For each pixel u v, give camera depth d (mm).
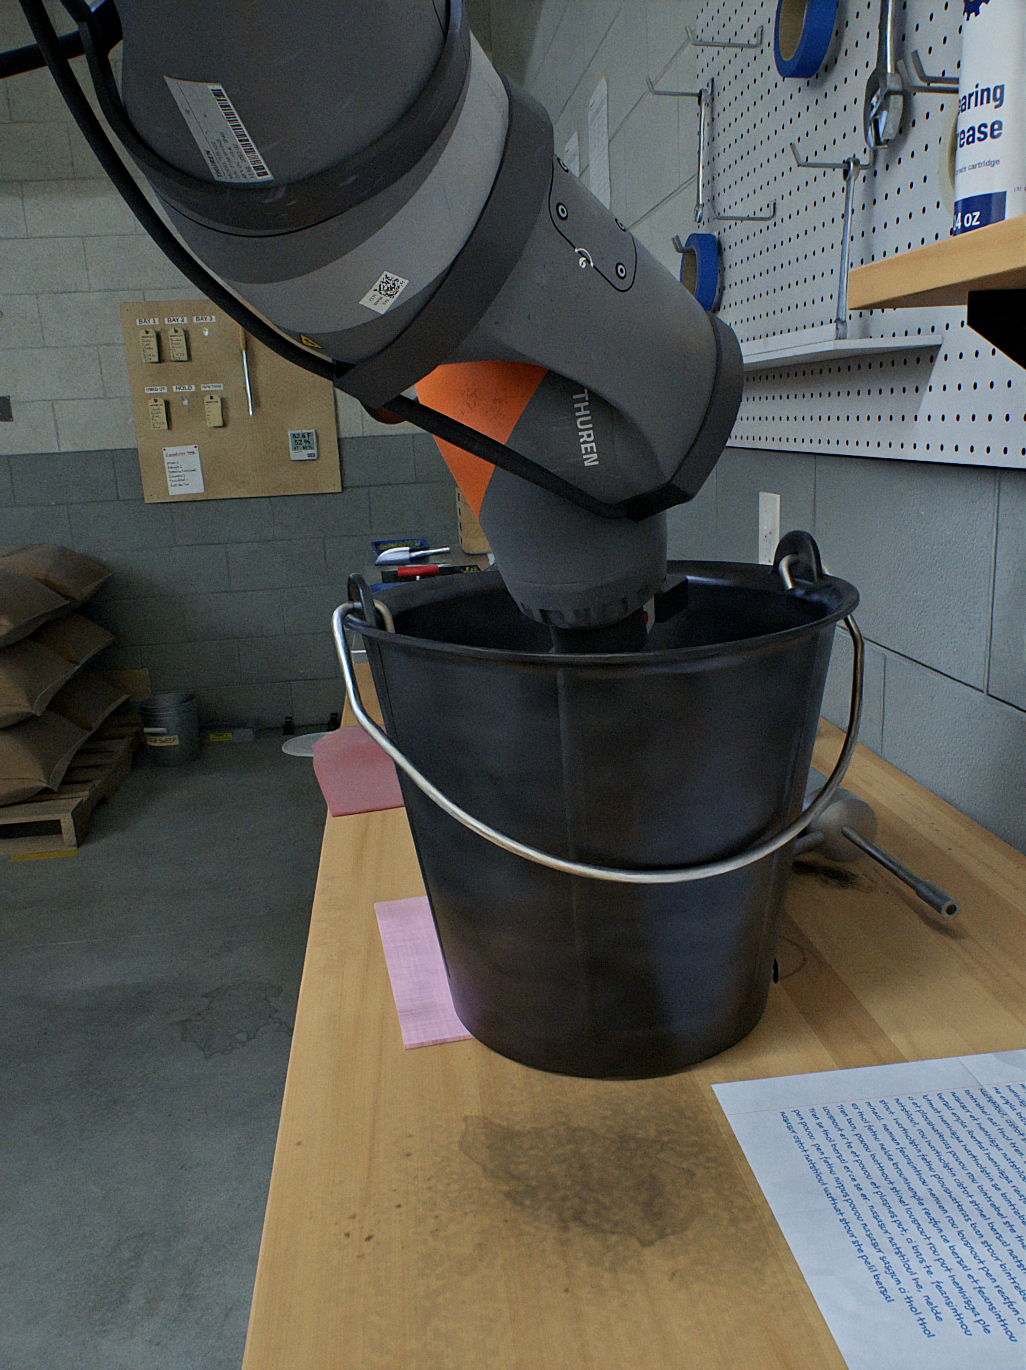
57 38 377
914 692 1094
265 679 4678
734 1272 488
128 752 4206
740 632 755
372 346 439
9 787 3435
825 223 1163
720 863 582
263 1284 495
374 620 597
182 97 335
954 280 575
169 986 2577
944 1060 634
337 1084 642
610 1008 610
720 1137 579
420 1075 647
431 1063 658
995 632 935
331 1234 524
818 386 1215
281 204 362
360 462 4509
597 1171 558
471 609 779
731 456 1624
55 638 3992
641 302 479
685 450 534
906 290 628
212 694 4668
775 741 581
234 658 4642
